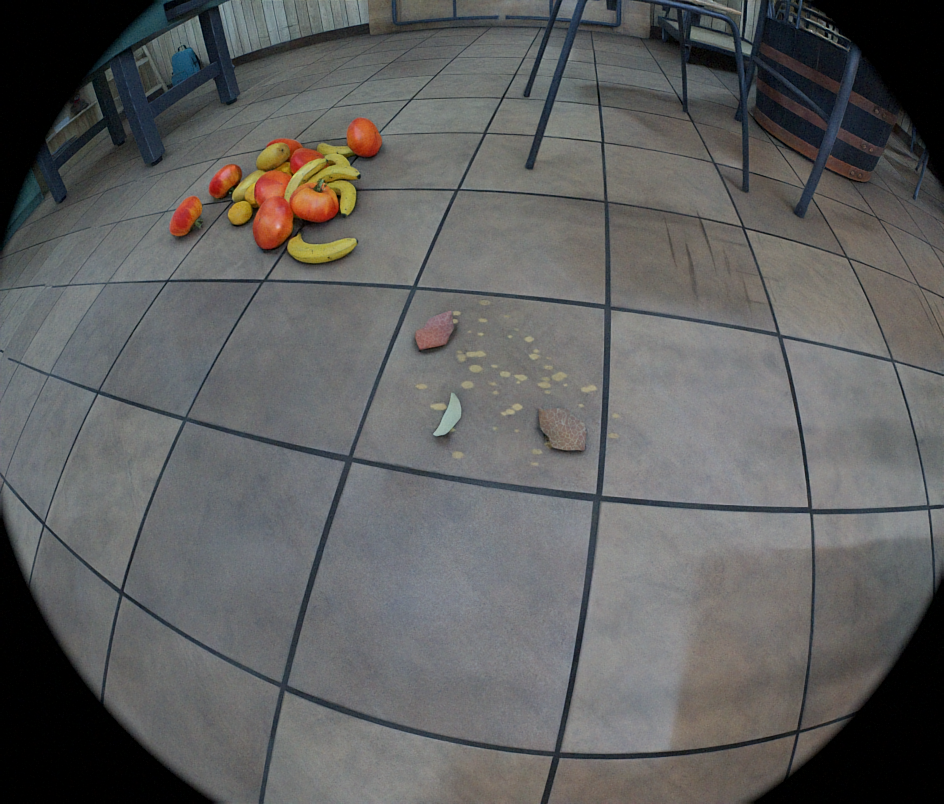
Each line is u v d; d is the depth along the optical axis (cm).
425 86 137.8
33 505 49.7
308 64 196.0
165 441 58.2
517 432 56.8
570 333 65.6
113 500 51.8
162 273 84.4
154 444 57.9
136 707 32.7
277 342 68.1
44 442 58.3
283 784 30.2
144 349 70.3
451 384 61.5
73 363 70.7
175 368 66.7
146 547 47.7
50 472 54.3
